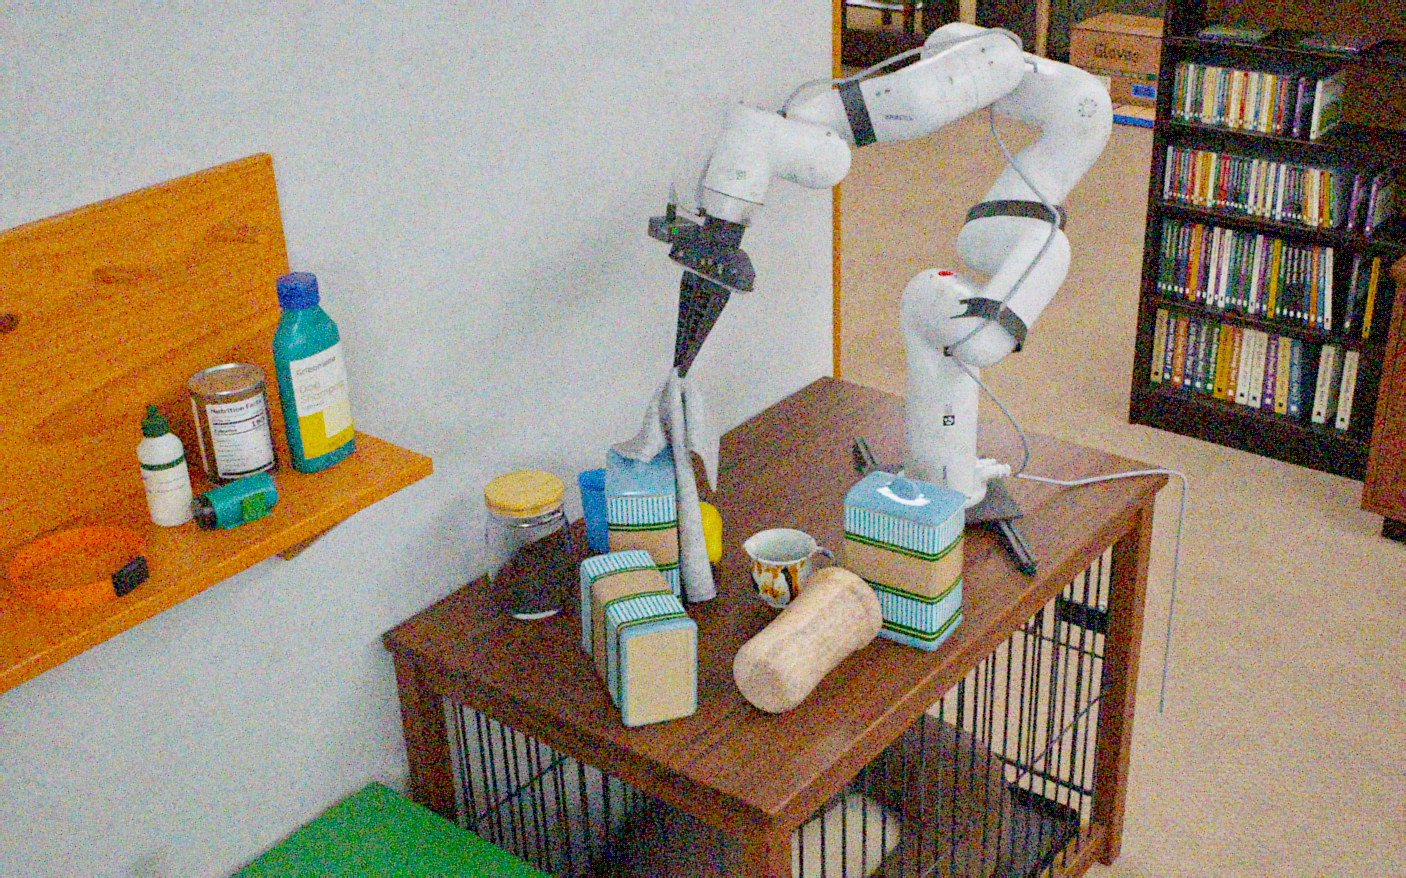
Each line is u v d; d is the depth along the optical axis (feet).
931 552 6.214
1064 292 15.945
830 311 8.803
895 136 6.642
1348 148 11.424
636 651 5.892
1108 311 15.477
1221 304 12.578
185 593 5.049
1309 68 11.922
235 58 5.511
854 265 16.813
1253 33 11.752
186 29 5.338
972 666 6.722
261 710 6.357
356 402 6.330
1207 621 10.712
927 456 7.193
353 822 6.534
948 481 7.229
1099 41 21.270
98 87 5.149
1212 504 12.098
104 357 5.343
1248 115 11.893
